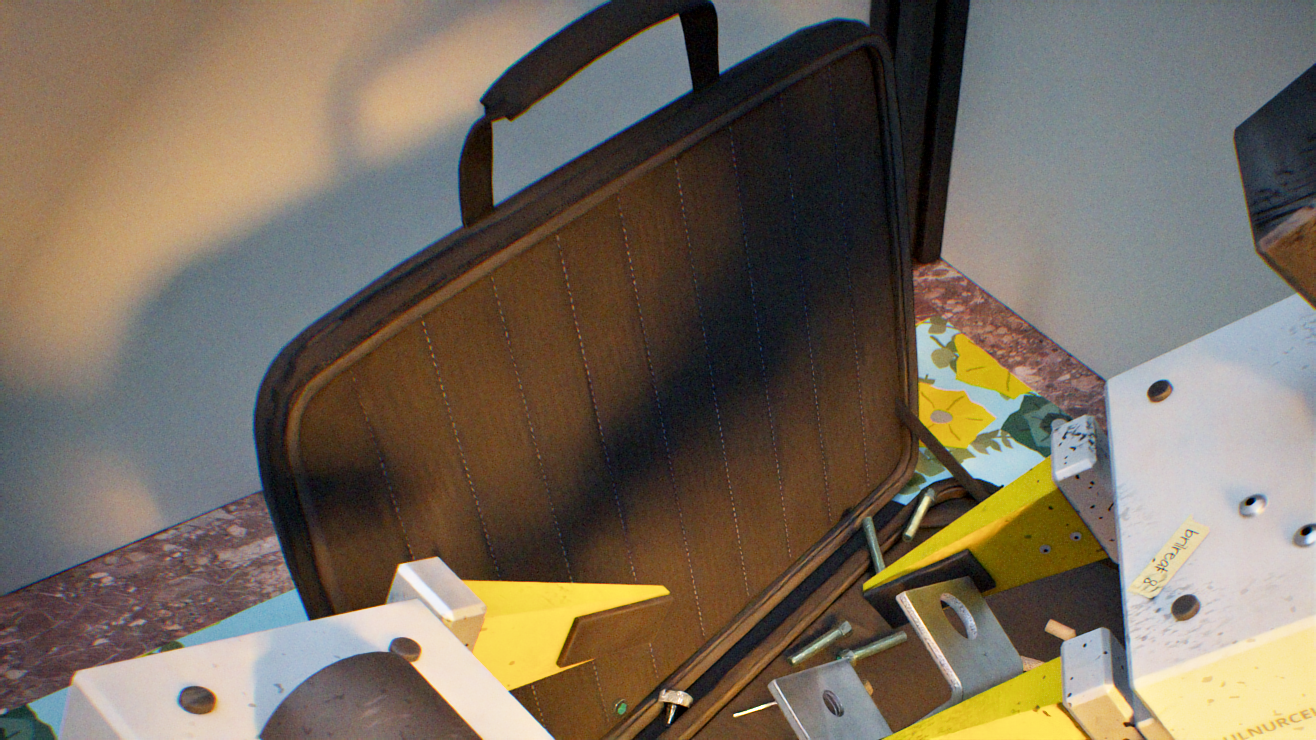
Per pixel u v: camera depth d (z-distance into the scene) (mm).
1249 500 346
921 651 797
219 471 843
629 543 716
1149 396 387
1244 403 368
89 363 759
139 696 281
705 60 651
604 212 630
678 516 738
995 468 907
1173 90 823
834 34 704
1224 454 362
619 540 710
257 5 702
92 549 825
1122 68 844
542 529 664
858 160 755
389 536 598
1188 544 351
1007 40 903
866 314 804
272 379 536
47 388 753
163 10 679
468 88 793
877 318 813
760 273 723
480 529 636
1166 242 874
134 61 684
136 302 754
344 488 573
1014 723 367
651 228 654
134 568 827
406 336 571
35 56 658
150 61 689
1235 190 820
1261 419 362
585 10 807
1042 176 930
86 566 826
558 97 829
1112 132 870
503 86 573
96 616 804
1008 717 365
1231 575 339
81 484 797
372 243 814
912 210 993
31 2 645
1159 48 818
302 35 723
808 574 834
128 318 757
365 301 552
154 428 803
